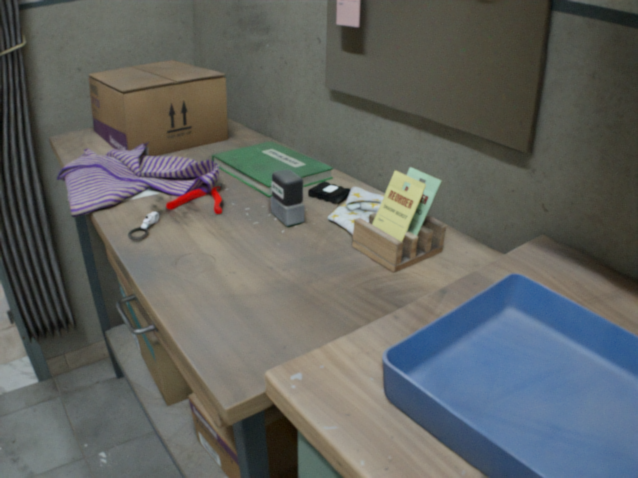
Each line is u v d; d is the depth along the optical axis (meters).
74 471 1.239
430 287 0.646
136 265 0.673
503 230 0.732
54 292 1.400
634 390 0.380
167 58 1.417
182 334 0.549
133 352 1.427
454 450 0.337
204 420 1.035
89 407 1.476
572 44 0.553
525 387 0.396
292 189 0.756
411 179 0.682
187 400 1.273
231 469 1.013
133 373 1.348
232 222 0.796
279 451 0.947
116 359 1.428
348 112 0.955
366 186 0.938
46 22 1.146
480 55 0.658
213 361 0.512
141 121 1.016
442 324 0.422
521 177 0.680
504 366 0.420
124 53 1.329
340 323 0.577
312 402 0.389
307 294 0.627
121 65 1.339
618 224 0.570
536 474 0.274
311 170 0.944
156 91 1.010
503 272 0.568
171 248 0.718
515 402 0.381
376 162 0.929
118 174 0.909
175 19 1.378
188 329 0.557
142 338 1.272
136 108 0.996
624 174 0.546
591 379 0.398
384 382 0.384
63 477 1.212
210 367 0.504
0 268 1.323
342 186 0.898
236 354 0.524
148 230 0.765
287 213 0.768
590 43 0.531
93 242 1.505
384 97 0.841
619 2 0.480
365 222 0.707
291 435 0.985
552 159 0.630
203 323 0.568
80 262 1.501
